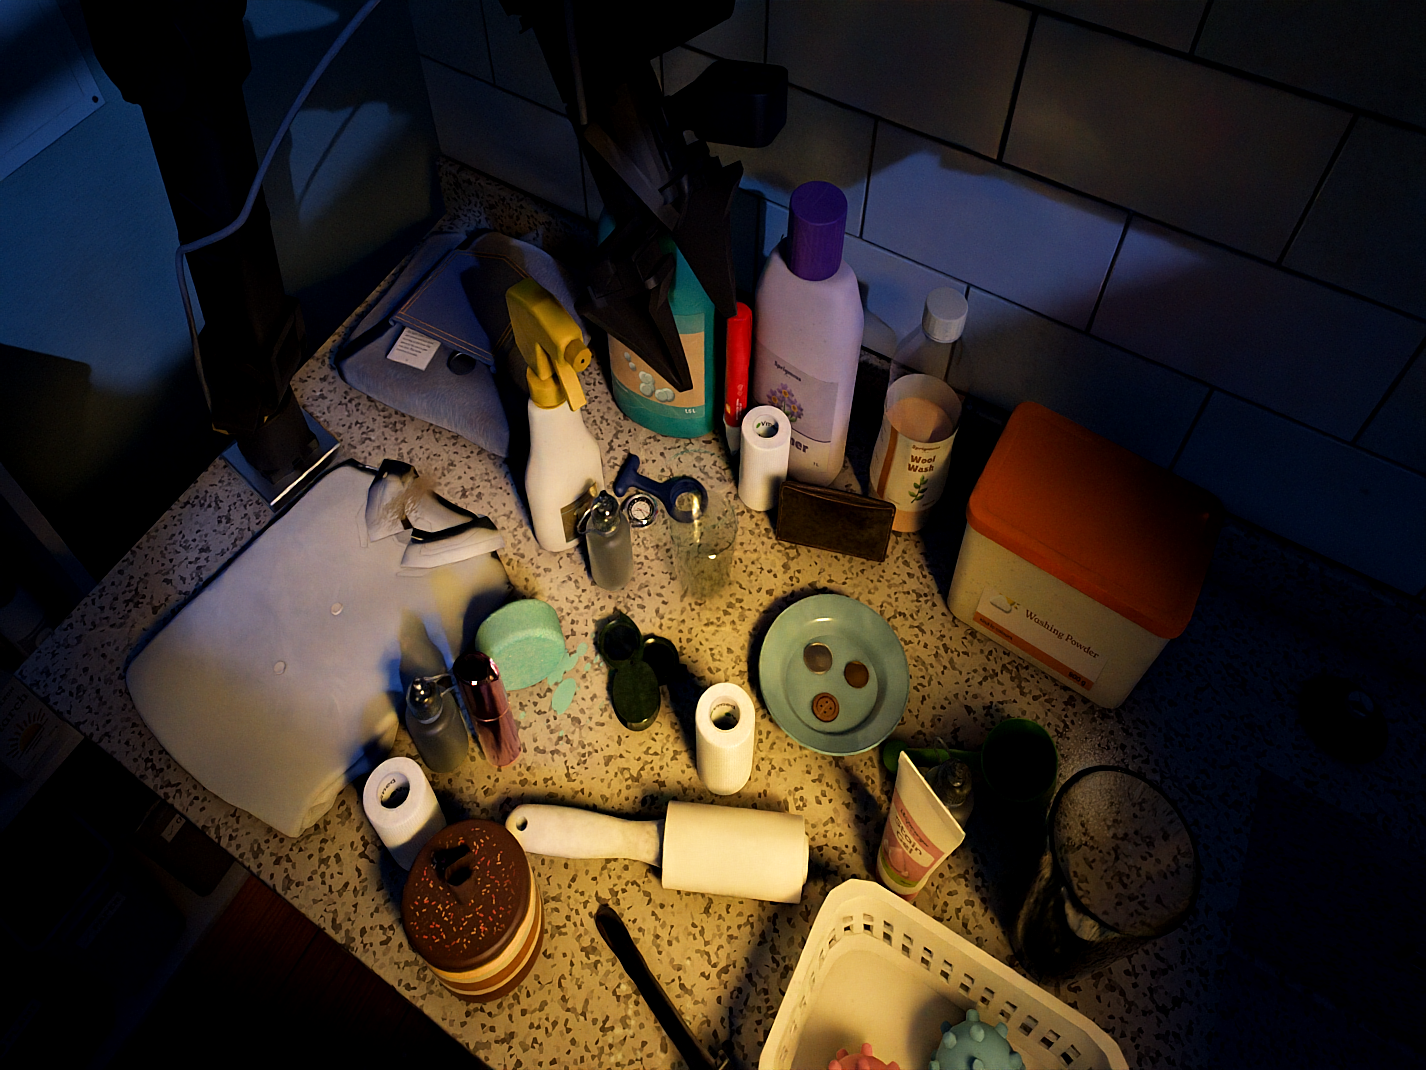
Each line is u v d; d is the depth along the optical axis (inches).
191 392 60.30
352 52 40.63
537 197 40.04
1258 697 29.99
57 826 60.30
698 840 25.79
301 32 41.64
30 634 46.85
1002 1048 22.91
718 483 34.63
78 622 31.90
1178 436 29.90
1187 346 27.83
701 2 19.49
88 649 31.36
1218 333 27.07
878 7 26.48
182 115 24.02
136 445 57.98
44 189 48.09
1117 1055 22.63
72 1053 55.22
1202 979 25.71
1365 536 28.56
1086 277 28.20
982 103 26.59
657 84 21.93
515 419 34.66
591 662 30.92
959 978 24.67
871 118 28.76
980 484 28.20
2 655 48.78
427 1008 25.58
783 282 29.27
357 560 32.64
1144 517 27.60
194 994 59.51
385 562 32.61
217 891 62.06
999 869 27.31
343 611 31.56
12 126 45.65
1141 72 23.88
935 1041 24.83
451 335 36.06
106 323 53.54
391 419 36.39
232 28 23.94
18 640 46.57
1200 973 25.79
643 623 31.65
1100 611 27.01
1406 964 30.84
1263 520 30.14
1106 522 27.53
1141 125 24.67
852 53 27.76
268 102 46.38
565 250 39.69
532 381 28.32
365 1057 57.55
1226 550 31.05
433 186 43.45
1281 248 24.70
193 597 32.36
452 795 28.65
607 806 28.42
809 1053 24.72
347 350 36.76
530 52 34.51
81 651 31.33
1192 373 28.29
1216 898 26.81
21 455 51.68
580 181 37.32
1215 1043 33.55
